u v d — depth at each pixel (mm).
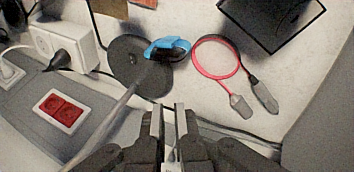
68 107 438
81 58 406
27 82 489
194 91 400
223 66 336
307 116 295
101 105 463
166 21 325
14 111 417
